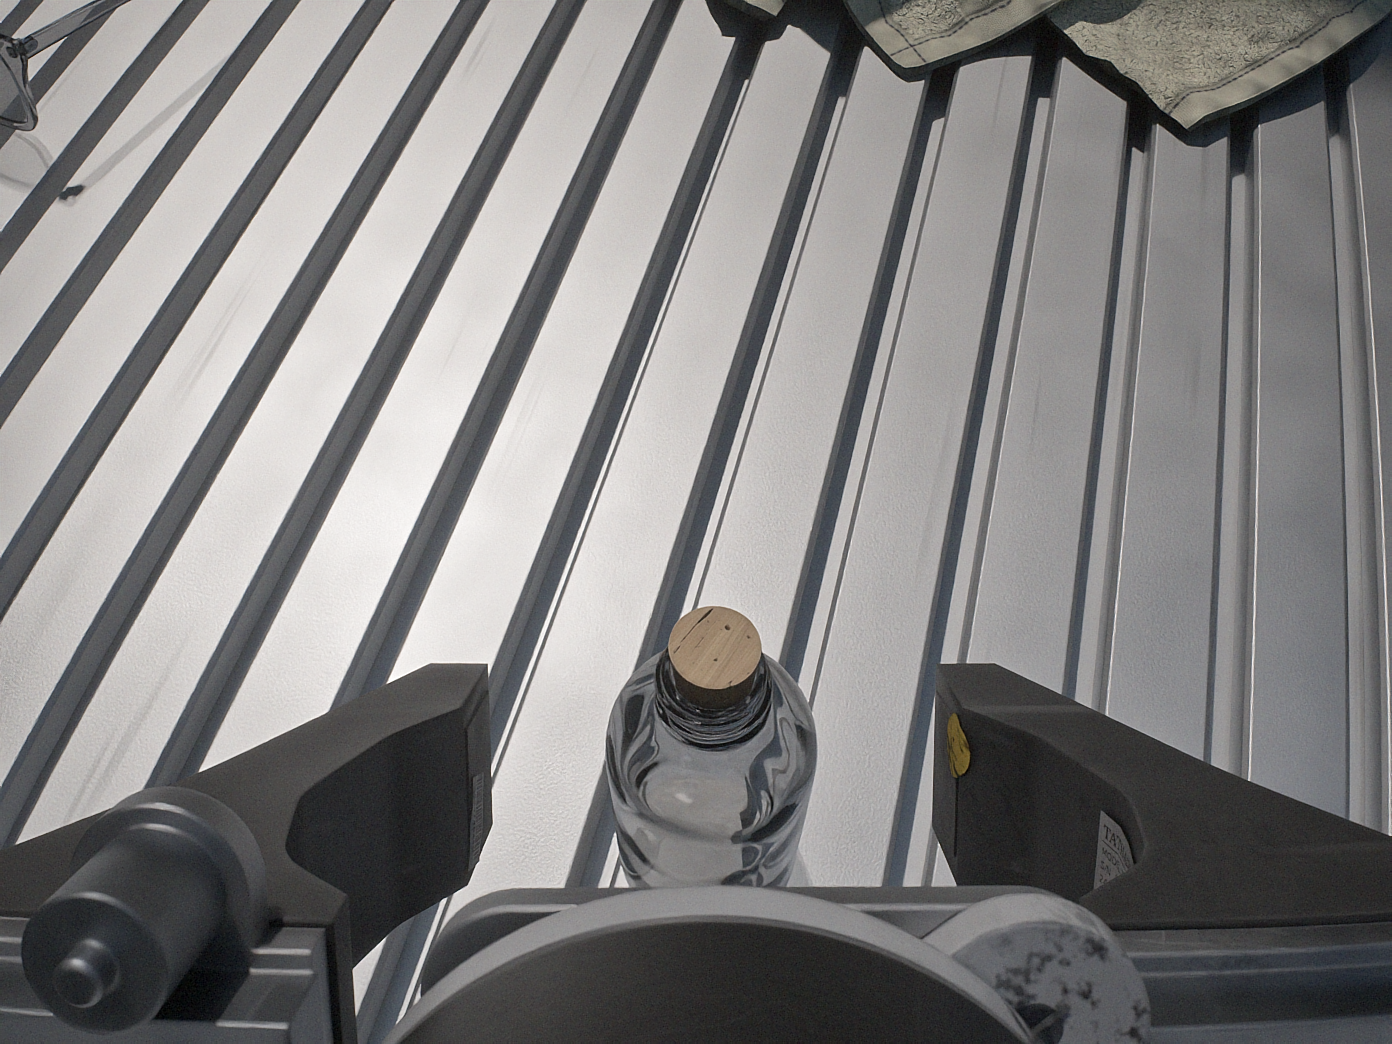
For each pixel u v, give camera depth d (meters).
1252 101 0.420
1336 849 0.122
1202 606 0.321
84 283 0.391
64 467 0.347
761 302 0.391
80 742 0.301
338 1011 0.112
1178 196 0.402
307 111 0.435
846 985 0.073
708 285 0.382
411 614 0.334
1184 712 0.305
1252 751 0.299
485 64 0.439
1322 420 0.353
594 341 0.370
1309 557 0.329
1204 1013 0.099
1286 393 0.358
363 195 0.415
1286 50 0.424
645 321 0.390
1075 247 0.390
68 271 0.386
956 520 0.349
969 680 0.177
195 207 0.401
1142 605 0.321
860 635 0.316
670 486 0.341
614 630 0.317
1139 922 0.109
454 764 0.167
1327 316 0.375
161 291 0.381
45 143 0.420
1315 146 0.417
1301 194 0.404
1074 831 0.147
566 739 0.301
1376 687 0.312
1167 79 0.421
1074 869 0.148
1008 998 0.085
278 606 0.323
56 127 0.424
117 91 0.436
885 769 0.297
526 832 0.289
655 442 0.350
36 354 0.376
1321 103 0.429
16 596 0.323
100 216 0.399
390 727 0.159
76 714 0.318
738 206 0.400
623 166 0.411
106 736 0.302
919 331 0.372
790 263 0.403
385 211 0.400
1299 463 0.345
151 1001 0.094
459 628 0.318
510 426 0.353
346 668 0.312
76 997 0.091
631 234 0.394
